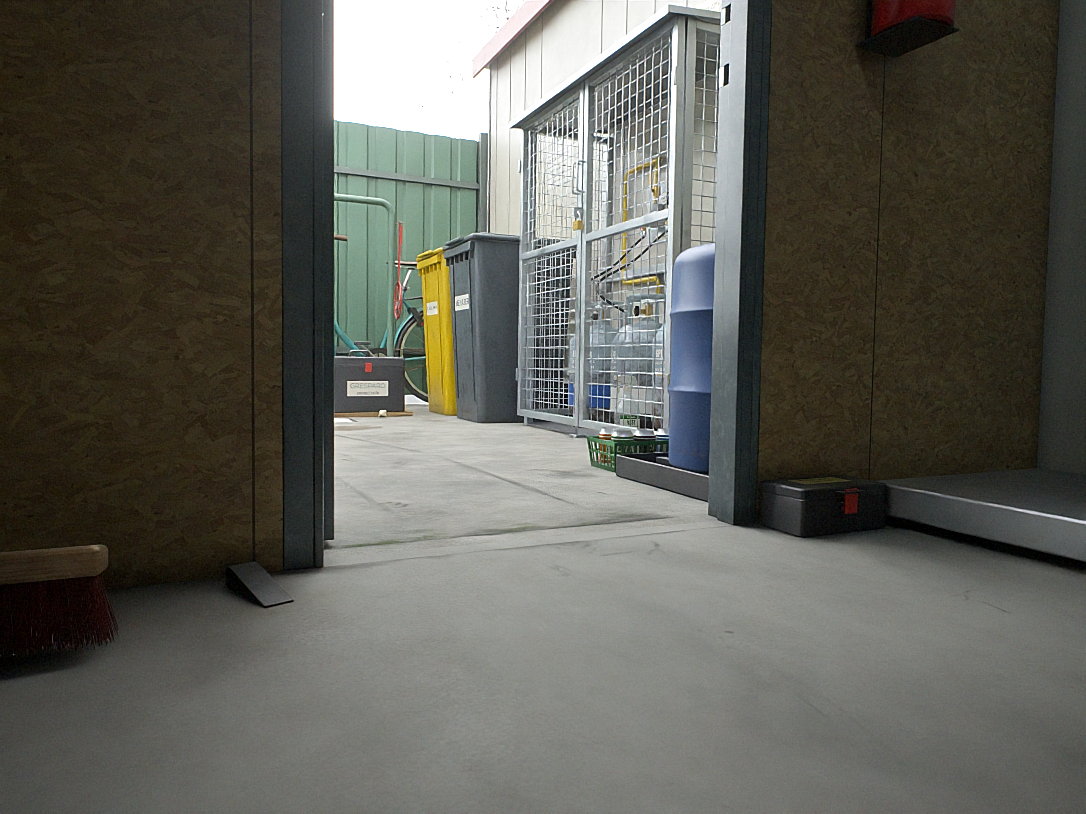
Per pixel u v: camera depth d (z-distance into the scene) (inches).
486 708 26.87
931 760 23.79
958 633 35.14
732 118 57.39
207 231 40.90
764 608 38.31
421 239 206.05
